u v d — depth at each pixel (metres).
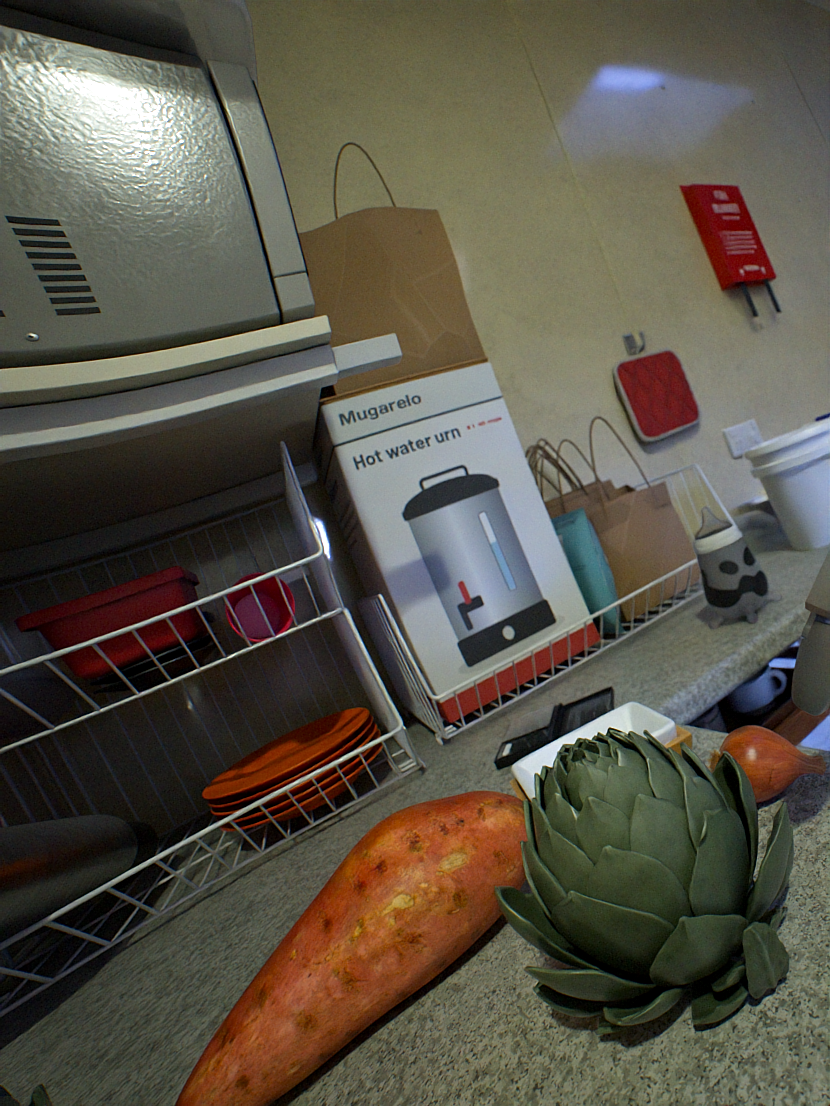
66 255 0.342
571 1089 0.182
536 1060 0.198
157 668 0.444
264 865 0.459
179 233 0.387
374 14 1.034
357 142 0.984
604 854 0.185
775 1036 0.181
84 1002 0.351
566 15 1.387
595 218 1.336
